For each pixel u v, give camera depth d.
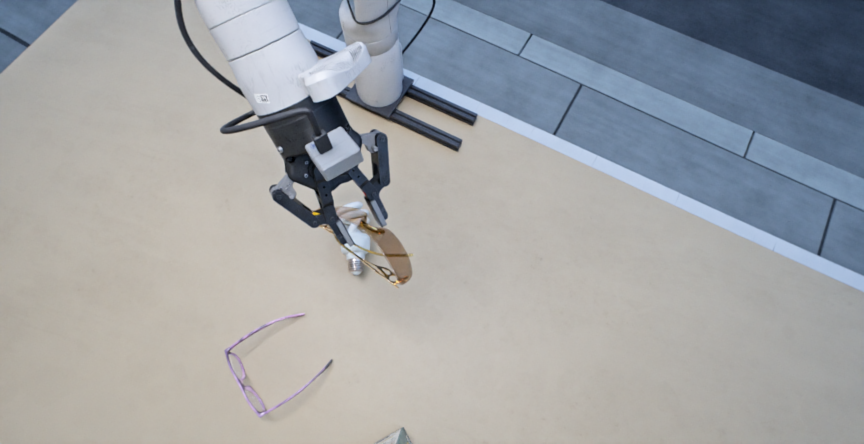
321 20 1.841
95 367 0.681
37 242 0.755
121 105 0.850
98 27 0.920
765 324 0.682
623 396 0.651
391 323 0.696
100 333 0.699
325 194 0.429
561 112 1.661
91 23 0.924
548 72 1.725
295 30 0.341
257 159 0.802
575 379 0.661
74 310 0.713
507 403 0.652
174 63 0.882
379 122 0.823
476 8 1.847
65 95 0.861
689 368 0.663
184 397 0.663
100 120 0.839
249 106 0.842
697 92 1.682
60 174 0.800
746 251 0.723
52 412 0.660
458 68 1.740
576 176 0.776
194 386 0.669
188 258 0.739
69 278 0.732
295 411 0.654
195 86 0.861
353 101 0.812
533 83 1.708
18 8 1.905
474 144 0.802
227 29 0.313
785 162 1.571
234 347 0.688
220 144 0.814
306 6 1.870
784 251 0.725
